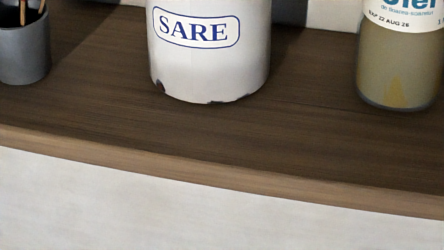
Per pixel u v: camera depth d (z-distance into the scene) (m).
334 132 0.609
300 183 0.563
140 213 0.935
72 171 0.934
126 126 0.622
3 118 0.632
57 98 0.657
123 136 0.610
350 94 0.654
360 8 0.731
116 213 0.947
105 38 0.743
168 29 0.621
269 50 0.660
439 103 0.637
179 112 0.637
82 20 0.774
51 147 0.617
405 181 0.554
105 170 0.918
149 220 0.936
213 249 0.929
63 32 0.754
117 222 0.954
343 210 0.846
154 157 0.591
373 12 0.601
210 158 0.585
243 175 0.574
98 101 0.652
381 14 0.594
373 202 0.553
